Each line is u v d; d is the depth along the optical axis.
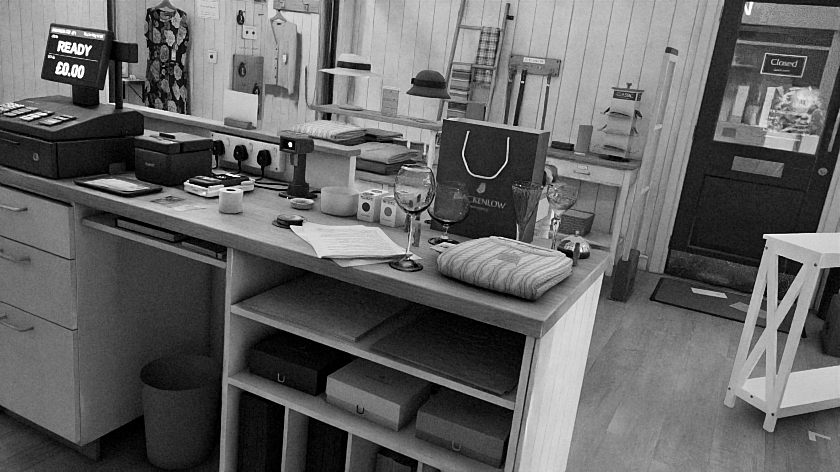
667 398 3.016
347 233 1.674
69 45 2.076
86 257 1.953
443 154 1.759
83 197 1.810
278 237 1.589
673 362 3.407
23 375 2.131
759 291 2.850
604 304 4.139
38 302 2.018
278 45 5.962
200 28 4.792
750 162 4.506
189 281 2.347
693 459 2.554
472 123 1.821
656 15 4.604
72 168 1.922
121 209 1.749
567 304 1.417
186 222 1.648
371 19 5.618
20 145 1.914
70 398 2.038
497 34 5.050
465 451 1.501
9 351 2.141
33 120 1.951
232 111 2.275
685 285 4.694
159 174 1.951
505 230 1.726
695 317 4.095
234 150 2.211
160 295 2.241
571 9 4.855
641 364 3.339
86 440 2.103
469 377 1.422
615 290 4.230
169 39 4.811
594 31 4.811
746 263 4.644
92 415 2.102
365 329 1.593
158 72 4.938
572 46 4.902
